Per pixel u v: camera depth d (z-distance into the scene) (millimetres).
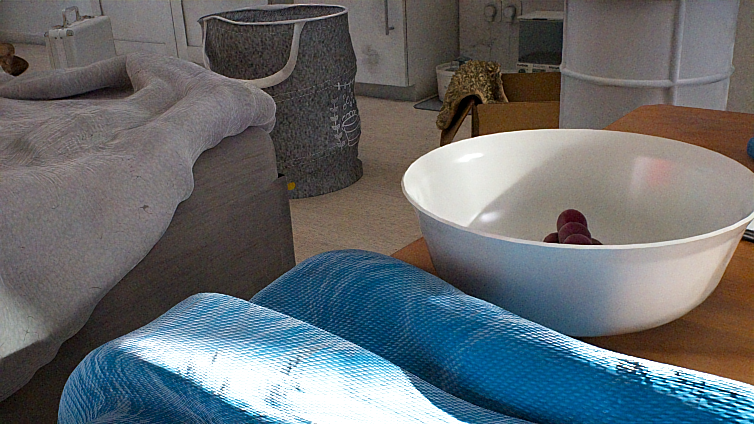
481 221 514
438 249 410
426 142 2354
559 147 521
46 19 4705
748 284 466
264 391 317
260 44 1796
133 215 813
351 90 1980
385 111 2747
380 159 2217
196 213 931
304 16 2127
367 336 382
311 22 1810
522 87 2058
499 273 377
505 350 323
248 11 2103
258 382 324
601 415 292
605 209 515
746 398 271
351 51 1955
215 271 977
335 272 420
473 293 401
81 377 371
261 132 1020
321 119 1904
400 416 310
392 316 376
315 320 410
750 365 386
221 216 967
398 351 368
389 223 1758
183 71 1094
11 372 711
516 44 2897
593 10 1088
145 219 818
